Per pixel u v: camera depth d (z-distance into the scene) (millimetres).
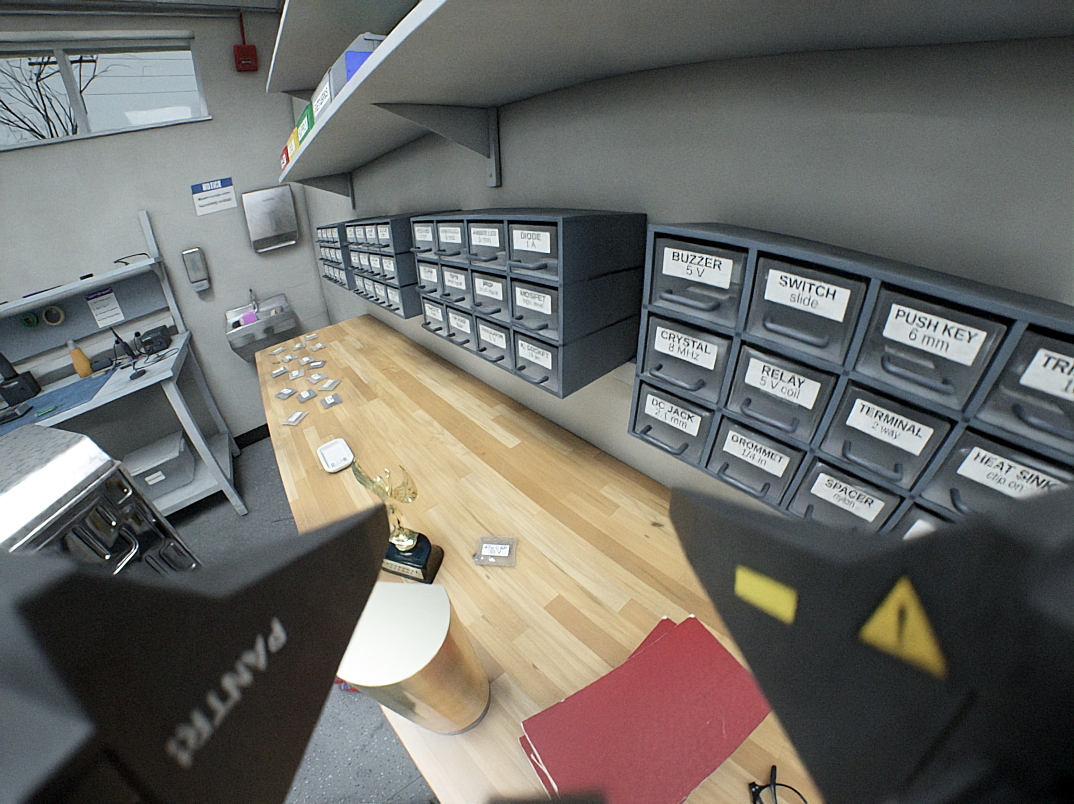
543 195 510
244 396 1943
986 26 96
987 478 117
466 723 233
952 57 125
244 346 1593
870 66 166
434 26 204
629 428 345
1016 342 96
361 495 543
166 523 728
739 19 171
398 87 338
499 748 240
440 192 710
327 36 562
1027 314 89
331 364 993
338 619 62
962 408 126
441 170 677
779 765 191
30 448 498
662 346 282
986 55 110
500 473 588
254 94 1325
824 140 222
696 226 260
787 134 244
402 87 340
